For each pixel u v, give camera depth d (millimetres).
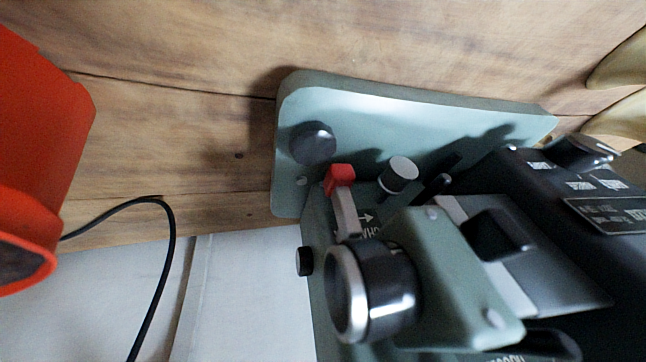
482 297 95
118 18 126
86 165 194
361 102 147
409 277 100
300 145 143
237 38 140
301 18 138
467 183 202
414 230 109
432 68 187
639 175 774
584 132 321
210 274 314
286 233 376
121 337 264
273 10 133
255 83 163
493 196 164
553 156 176
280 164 179
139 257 311
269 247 355
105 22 127
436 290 95
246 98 172
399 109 158
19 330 260
